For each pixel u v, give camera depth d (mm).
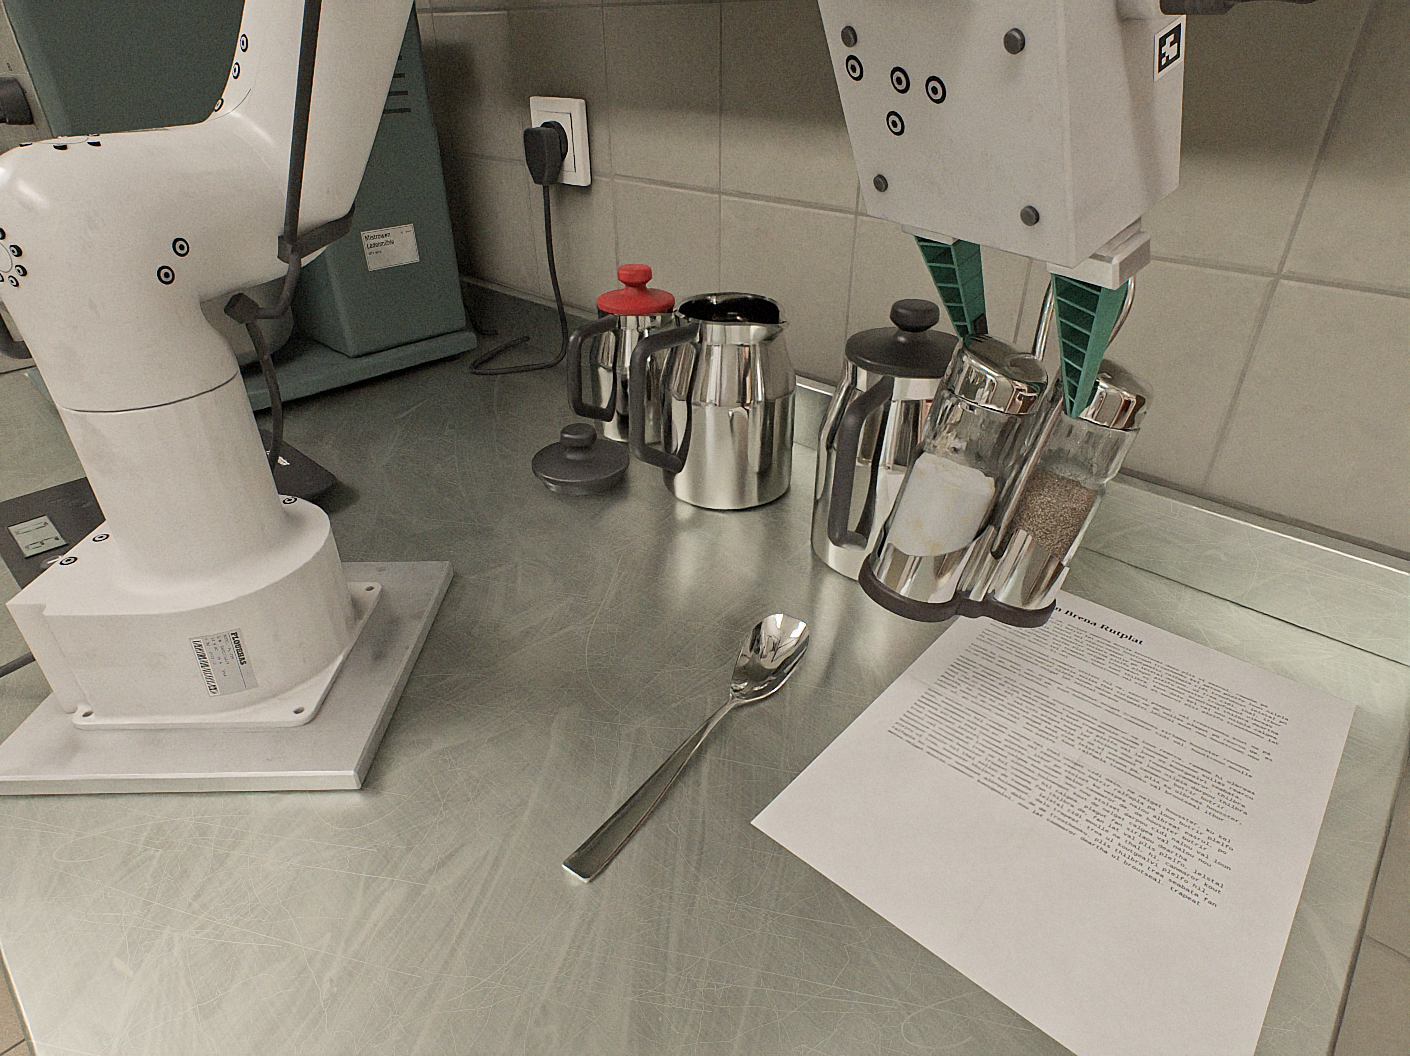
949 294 342
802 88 654
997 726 457
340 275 849
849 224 671
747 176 723
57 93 641
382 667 481
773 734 453
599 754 440
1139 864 381
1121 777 425
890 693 480
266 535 442
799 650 492
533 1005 326
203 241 378
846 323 710
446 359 973
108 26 649
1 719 464
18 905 365
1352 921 356
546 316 975
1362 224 452
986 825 400
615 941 349
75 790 415
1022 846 389
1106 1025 319
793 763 435
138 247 352
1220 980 334
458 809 409
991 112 234
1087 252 246
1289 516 531
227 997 329
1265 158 470
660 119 766
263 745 428
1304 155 457
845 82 277
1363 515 503
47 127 654
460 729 457
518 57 868
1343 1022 638
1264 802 411
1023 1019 321
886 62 256
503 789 420
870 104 273
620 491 695
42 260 335
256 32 397
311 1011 325
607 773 429
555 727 458
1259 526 528
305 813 407
